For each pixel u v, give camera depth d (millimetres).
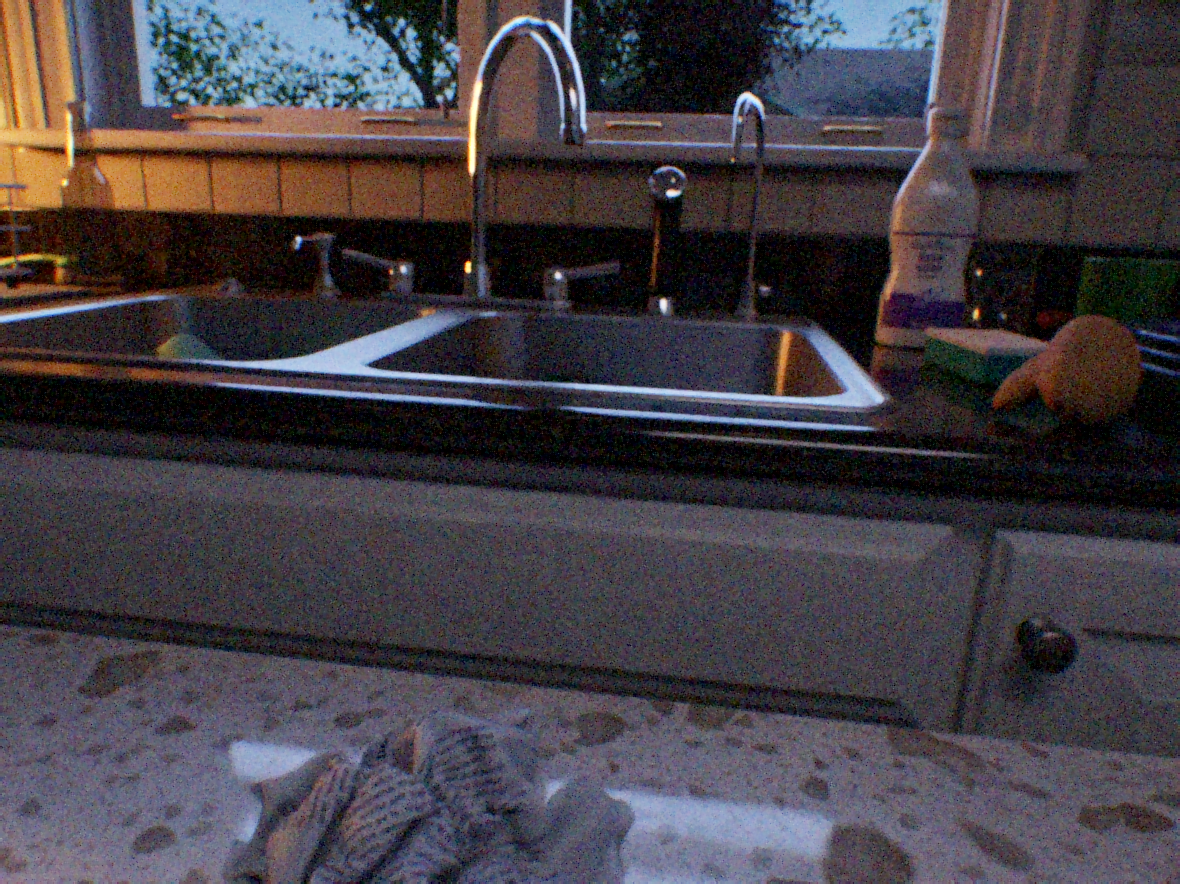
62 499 589
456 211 1115
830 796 380
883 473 482
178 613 600
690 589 535
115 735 404
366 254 1054
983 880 334
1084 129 980
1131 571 490
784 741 419
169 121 1208
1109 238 1005
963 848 351
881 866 339
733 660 544
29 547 604
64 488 586
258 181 1145
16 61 1136
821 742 419
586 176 1078
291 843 305
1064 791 388
